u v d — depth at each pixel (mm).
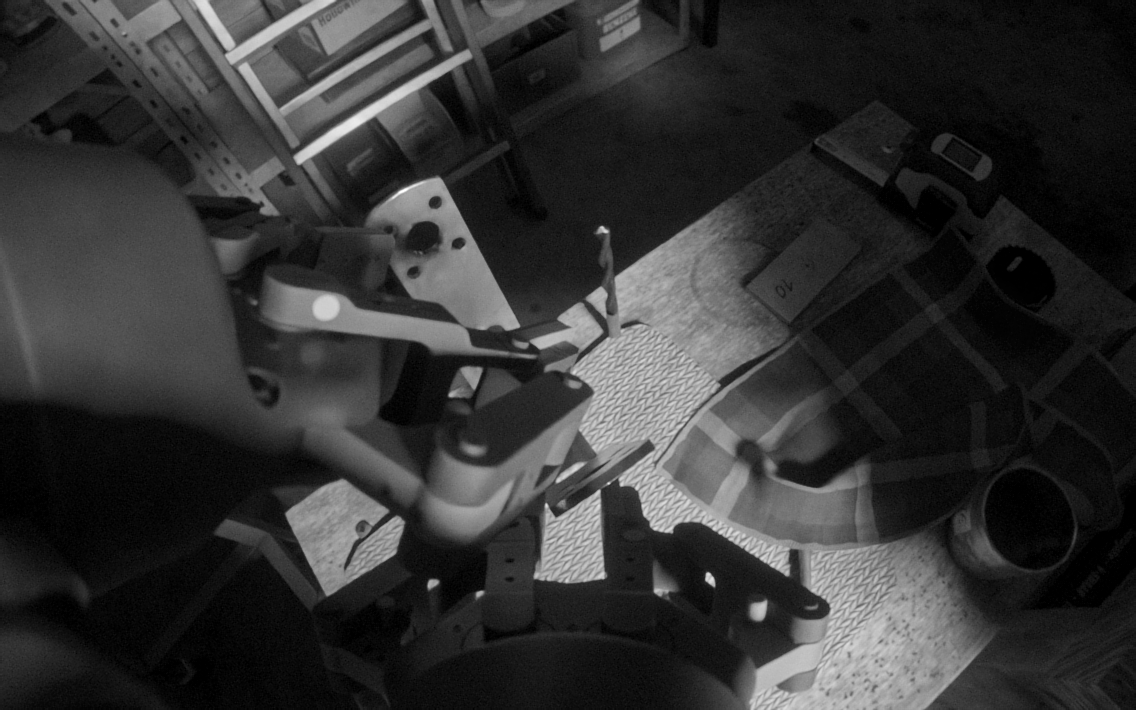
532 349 149
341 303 111
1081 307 364
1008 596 300
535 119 1563
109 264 62
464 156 1528
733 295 410
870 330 376
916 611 308
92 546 63
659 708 79
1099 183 1288
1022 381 346
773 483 330
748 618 140
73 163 66
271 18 1356
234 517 931
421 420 136
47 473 54
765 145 1470
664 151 1503
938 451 335
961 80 1494
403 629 143
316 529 384
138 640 1166
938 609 306
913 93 1491
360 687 140
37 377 53
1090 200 1271
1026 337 347
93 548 63
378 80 1223
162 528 74
